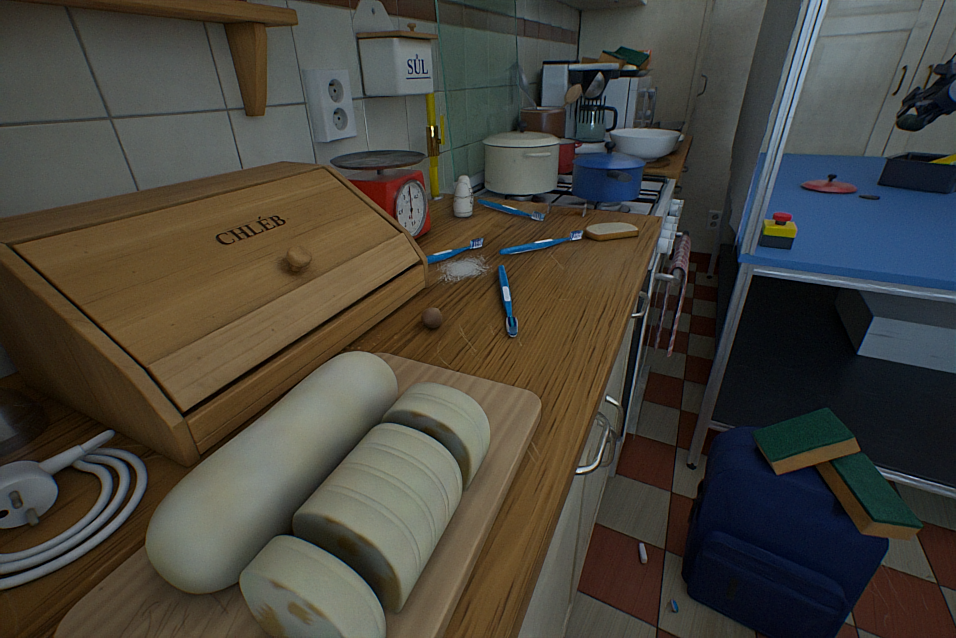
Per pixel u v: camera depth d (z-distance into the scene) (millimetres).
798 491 861
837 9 2098
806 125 2315
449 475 275
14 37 448
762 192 1024
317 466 295
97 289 372
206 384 373
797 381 1464
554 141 1103
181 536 238
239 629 242
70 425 413
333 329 491
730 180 1756
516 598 270
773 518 907
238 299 431
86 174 516
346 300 512
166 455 373
